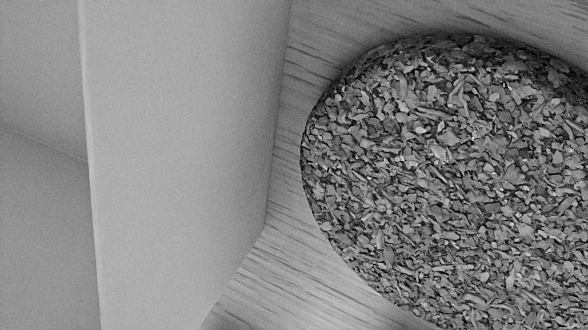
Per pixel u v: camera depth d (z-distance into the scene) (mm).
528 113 240
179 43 204
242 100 260
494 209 265
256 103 273
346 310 348
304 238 332
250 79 260
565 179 248
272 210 330
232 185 282
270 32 261
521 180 255
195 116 230
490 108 245
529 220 262
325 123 273
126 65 184
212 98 237
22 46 327
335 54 274
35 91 340
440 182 268
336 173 284
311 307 356
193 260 273
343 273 335
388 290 308
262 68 266
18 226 328
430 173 268
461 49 242
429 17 252
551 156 245
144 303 247
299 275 347
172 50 202
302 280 348
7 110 355
